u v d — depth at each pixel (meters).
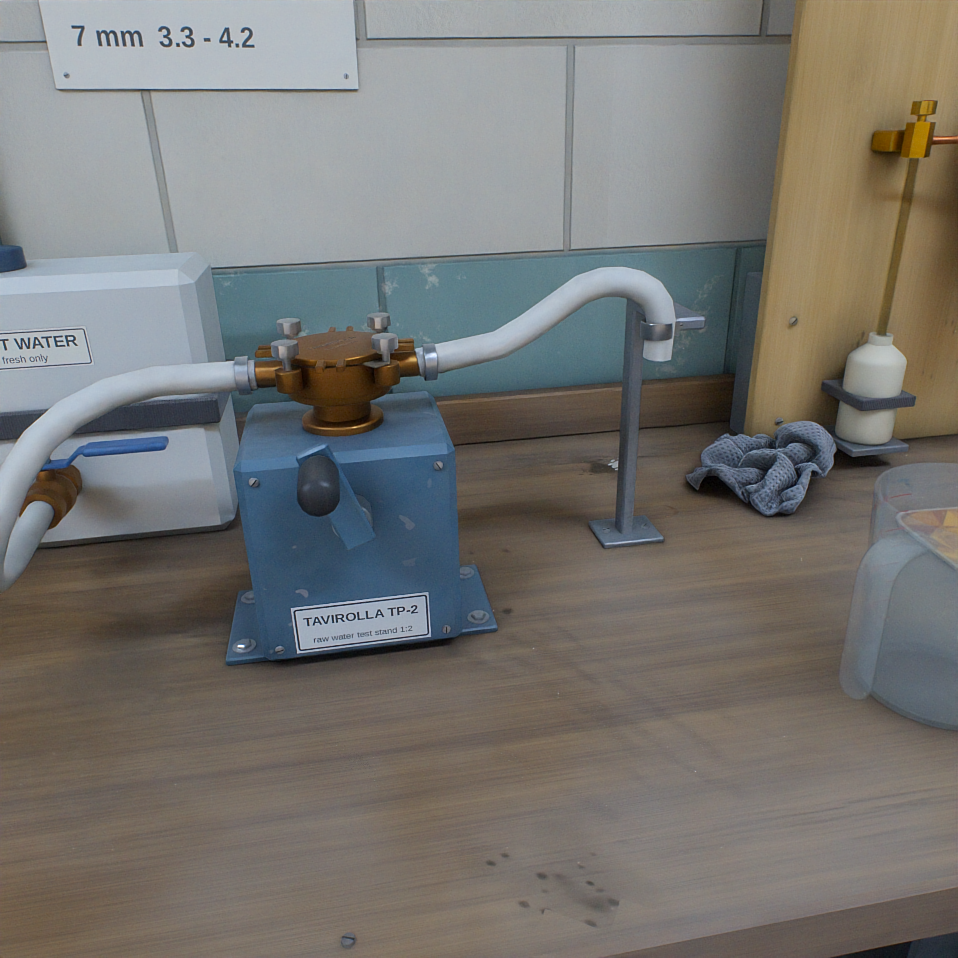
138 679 0.585
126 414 0.720
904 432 0.973
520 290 0.958
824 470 0.839
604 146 0.908
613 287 0.567
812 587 0.678
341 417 0.564
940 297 0.907
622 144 0.911
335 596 0.572
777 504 0.803
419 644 0.616
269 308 0.914
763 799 0.469
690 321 0.601
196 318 0.711
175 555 0.754
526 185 0.910
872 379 0.855
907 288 0.895
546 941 0.391
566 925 0.398
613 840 0.444
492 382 0.999
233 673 0.589
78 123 0.807
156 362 0.711
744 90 0.912
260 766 0.502
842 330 0.902
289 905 0.412
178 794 0.483
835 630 0.620
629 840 0.444
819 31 0.767
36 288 0.672
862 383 0.863
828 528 0.773
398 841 0.447
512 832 0.451
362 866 0.433
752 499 0.806
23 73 0.781
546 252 0.945
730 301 1.013
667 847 0.439
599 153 0.911
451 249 0.924
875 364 0.849
